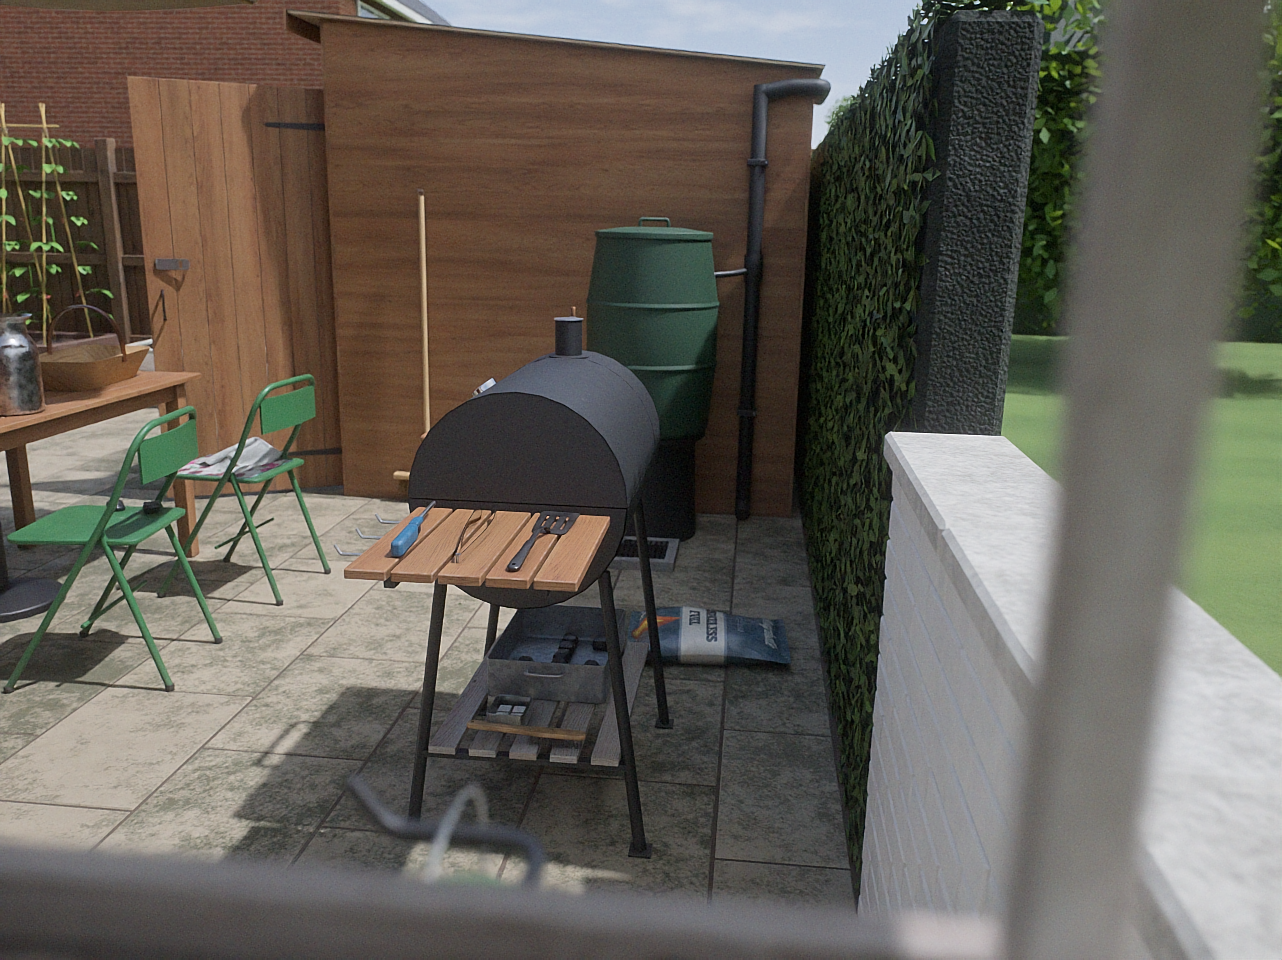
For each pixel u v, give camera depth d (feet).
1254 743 2.442
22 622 11.400
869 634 7.239
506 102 15.036
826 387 12.366
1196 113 0.510
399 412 16.339
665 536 14.585
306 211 15.998
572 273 15.528
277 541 14.399
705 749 8.970
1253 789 2.275
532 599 6.938
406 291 15.862
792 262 15.151
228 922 0.813
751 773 8.595
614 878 7.186
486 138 15.189
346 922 0.801
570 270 15.521
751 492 16.046
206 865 0.837
